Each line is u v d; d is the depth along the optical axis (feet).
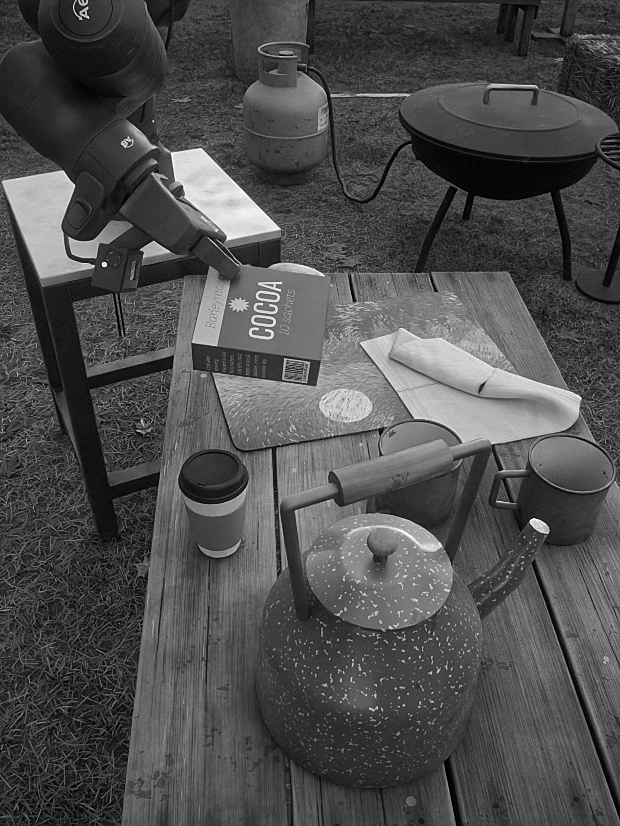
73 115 2.502
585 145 6.468
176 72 12.709
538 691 2.204
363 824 1.910
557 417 3.103
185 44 13.897
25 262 4.808
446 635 1.828
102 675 4.203
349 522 1.952
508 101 6.995
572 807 1.947
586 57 10.398
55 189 4.481
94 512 4.761
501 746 2.074
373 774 1.913
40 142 2.546
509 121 6.640
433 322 3.658
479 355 3.460
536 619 2.396
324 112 8.832
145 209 2.364
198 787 1.973
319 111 8.730
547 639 2.340
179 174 4.671
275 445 2.973
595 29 15.836
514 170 6.480
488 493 2.814
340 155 9.935
